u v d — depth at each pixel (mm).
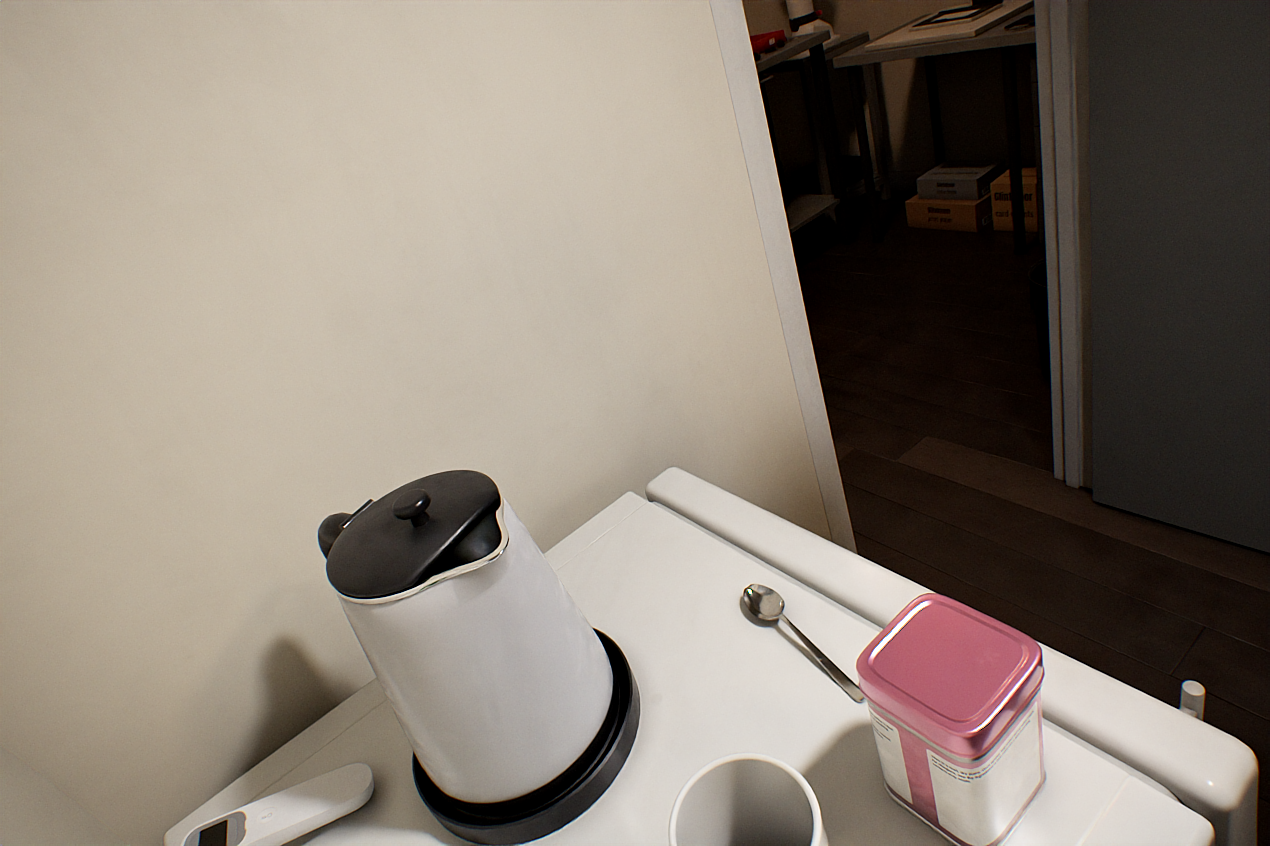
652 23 750
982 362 2341
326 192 613
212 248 575
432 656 462
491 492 494
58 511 557
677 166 811
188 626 631
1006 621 1544
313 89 588
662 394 878
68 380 541
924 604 444
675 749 545
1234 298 1288
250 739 687
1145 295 1397
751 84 844
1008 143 2670
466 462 748
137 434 575
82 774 612
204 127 552
